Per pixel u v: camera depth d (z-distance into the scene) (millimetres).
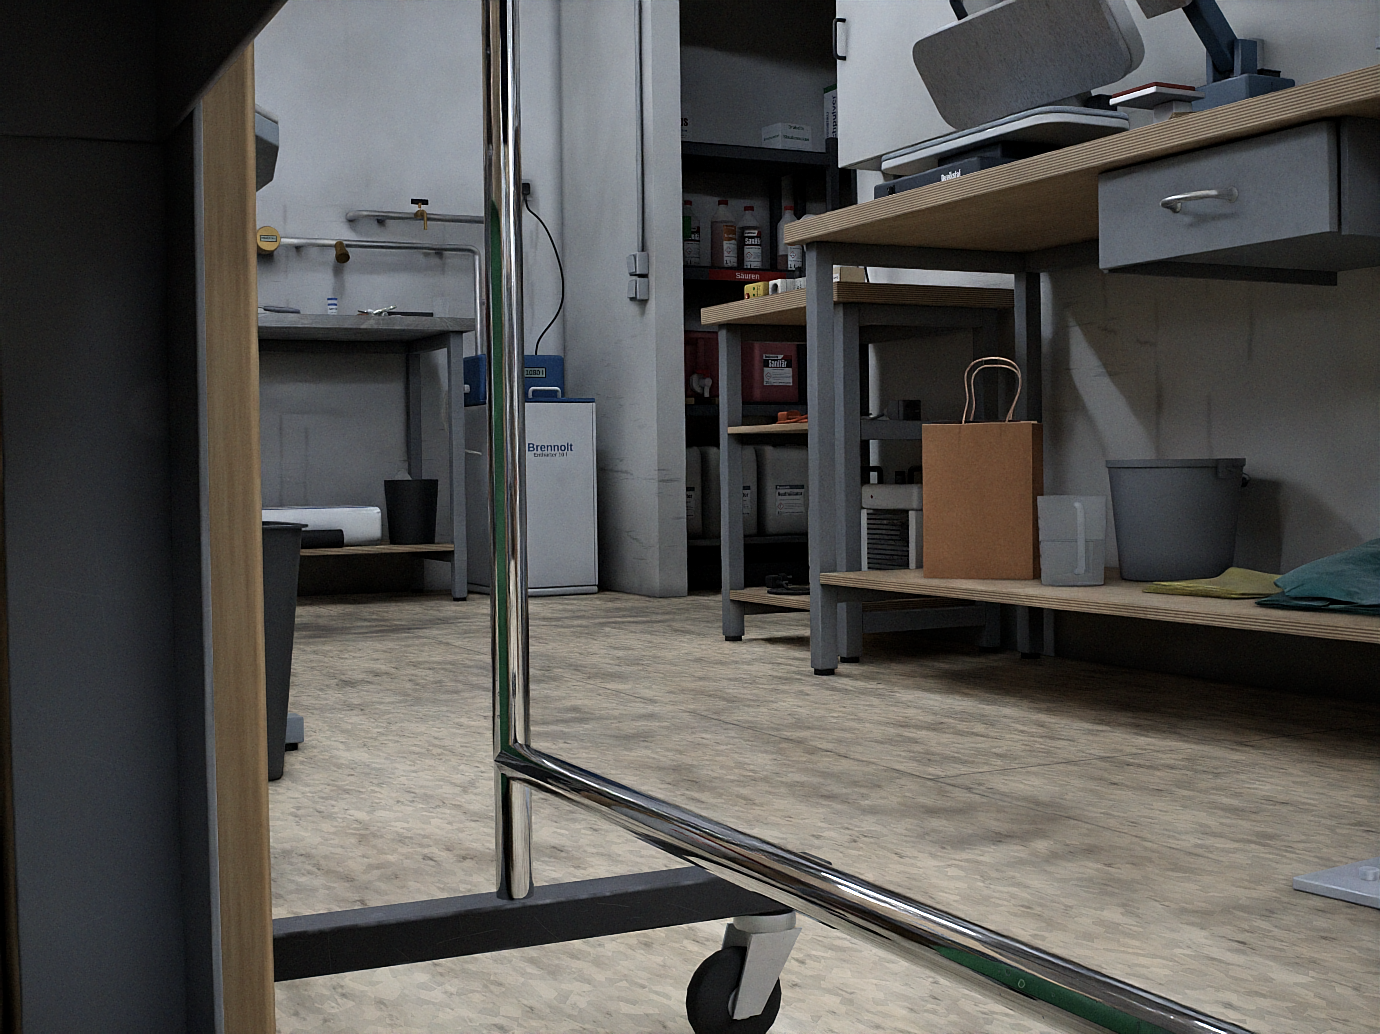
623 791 923
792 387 5997
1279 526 2963
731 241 5831
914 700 2914
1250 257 2485
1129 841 1802
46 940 368
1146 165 2402
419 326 5150
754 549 6322
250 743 393
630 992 1309
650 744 2491
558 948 1432
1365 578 2291
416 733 2622
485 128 1077
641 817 887
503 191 1074
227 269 389
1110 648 3380
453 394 5233
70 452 368
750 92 6275
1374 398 2764
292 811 2026
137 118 371
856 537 3475
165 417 377
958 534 3042
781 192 6300
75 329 368
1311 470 2892
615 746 2477
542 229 5921
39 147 364
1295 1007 1240
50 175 365
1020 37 3081
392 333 5281
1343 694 2840
